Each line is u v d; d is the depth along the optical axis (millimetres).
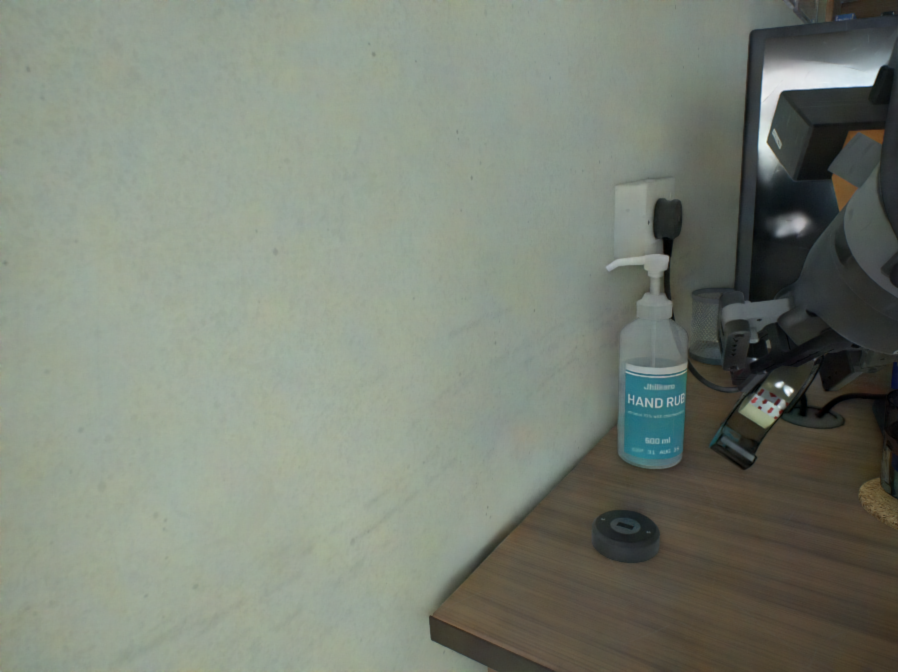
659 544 518
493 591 473
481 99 462
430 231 428
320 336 354
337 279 360
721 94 1062
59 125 232
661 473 628
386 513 422
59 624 252
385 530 423
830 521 535
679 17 828
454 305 462
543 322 589
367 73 362
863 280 271
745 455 403
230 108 291
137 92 255
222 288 298
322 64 333
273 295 323
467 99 447
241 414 315
